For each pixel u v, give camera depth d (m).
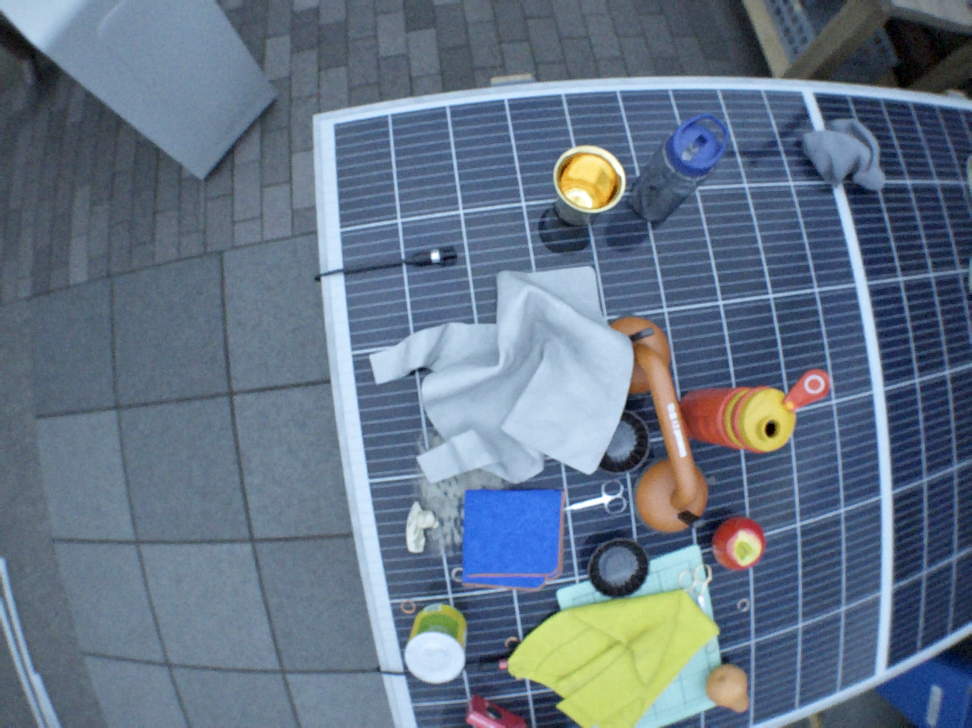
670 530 0.710
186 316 1.542
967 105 0.823
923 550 0.727
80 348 1.525
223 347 1.534
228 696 1.416
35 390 1.506
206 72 1.227
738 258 0.773
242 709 1.412
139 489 1.483
